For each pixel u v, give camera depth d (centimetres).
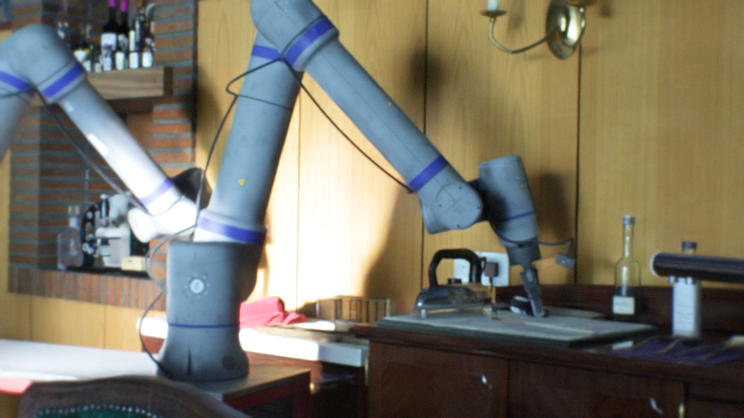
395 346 238.5
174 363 229.3
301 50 233.8
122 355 262.3
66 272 409.8
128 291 383.9
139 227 311.2
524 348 215.0
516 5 283.7
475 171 291.7
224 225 247.0
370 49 315.7
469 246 292.8
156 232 313.1
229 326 232.8
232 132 250.8
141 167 295.0
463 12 294.6
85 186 437.0
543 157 278.2
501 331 224.9
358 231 318.2
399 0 308.9
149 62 377.5
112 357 258.8
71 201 432.2
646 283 259.7
